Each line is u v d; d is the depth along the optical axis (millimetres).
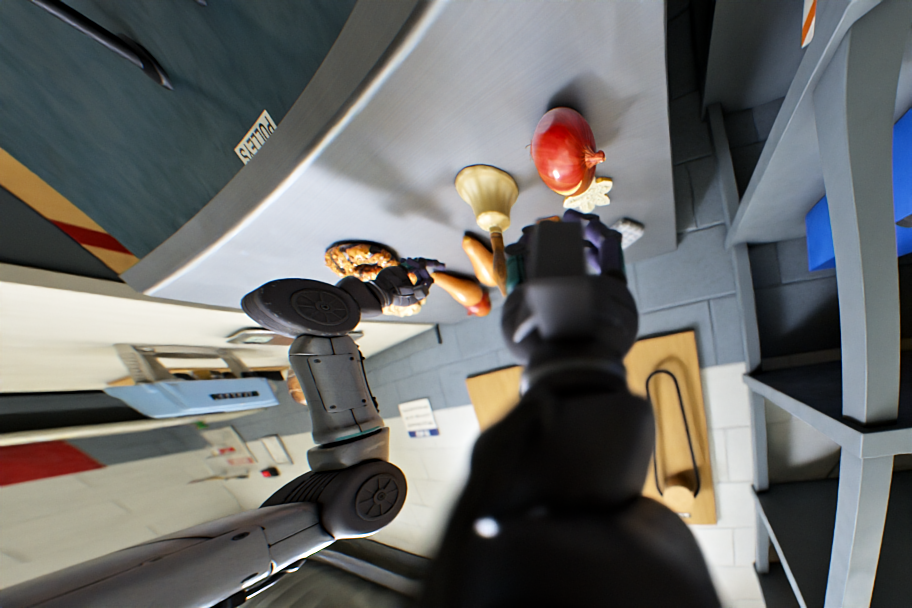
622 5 125
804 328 548
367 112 148
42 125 256
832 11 134
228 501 2413
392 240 286
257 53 167
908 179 196
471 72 139
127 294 340
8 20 220
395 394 1010
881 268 159
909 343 489
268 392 549
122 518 2127
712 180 520
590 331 58
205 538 123
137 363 471
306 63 159
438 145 181
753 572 741
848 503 219
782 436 619
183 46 184
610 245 94
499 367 801
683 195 544
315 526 155
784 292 541
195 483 2306
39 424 1254
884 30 129
